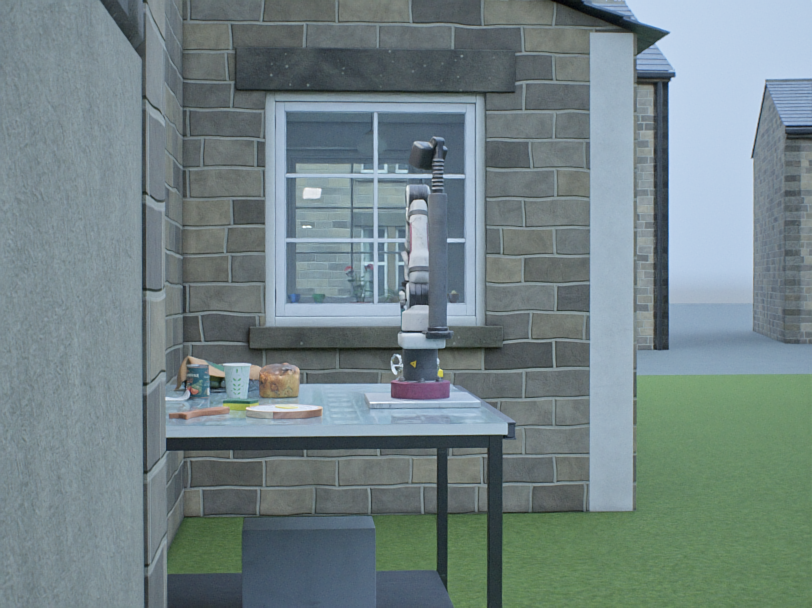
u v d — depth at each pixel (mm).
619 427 7014
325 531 3963
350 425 3251
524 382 6972
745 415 11984
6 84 1129
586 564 5706
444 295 3697
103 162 1699
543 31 6951
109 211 1753
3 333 1119
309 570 3961
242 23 6831
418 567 5656
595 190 6985
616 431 7013
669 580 5391
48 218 1323
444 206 3693
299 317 6913
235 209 6843
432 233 3692
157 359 2284
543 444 6984
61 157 1395
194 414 3424
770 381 16009
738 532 6412
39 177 1276
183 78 6813
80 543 1510
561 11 6956
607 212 6991
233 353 6854
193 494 6849
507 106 6942
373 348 6909
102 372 1688
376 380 6912
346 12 6871
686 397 13852
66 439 1423
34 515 1246
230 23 6827
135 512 2023
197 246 6832
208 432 3225
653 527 6557
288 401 3875
